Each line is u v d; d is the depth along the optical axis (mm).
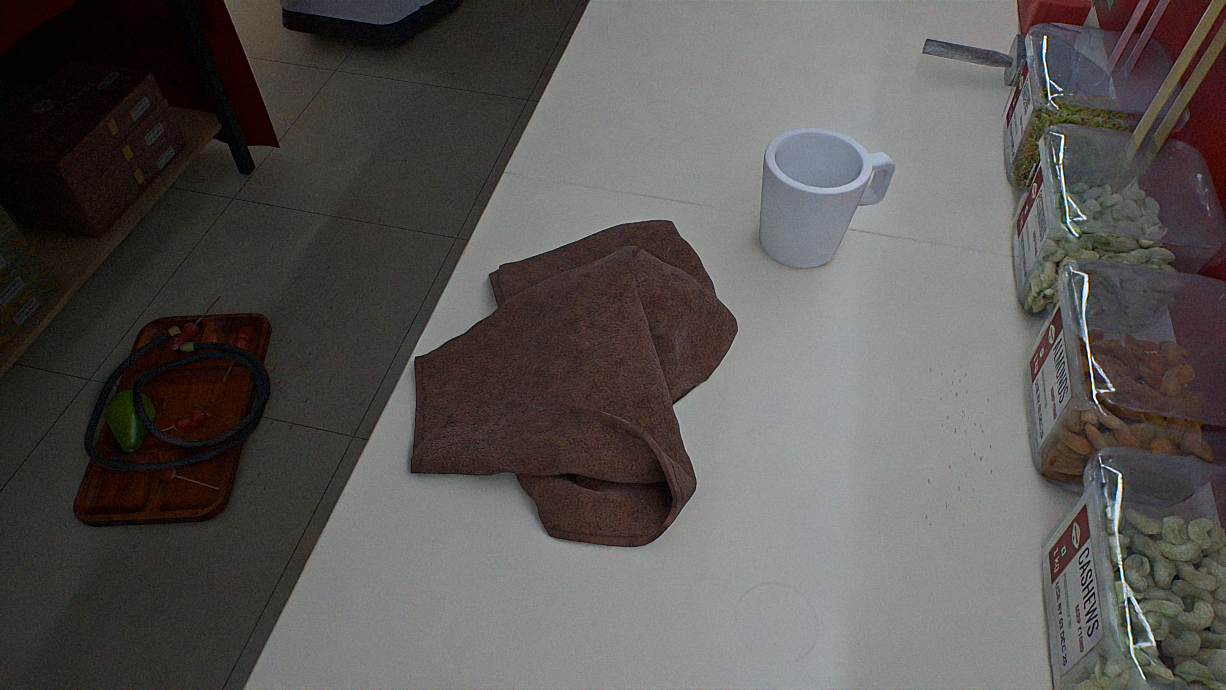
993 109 920
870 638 548
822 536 593
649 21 1027
